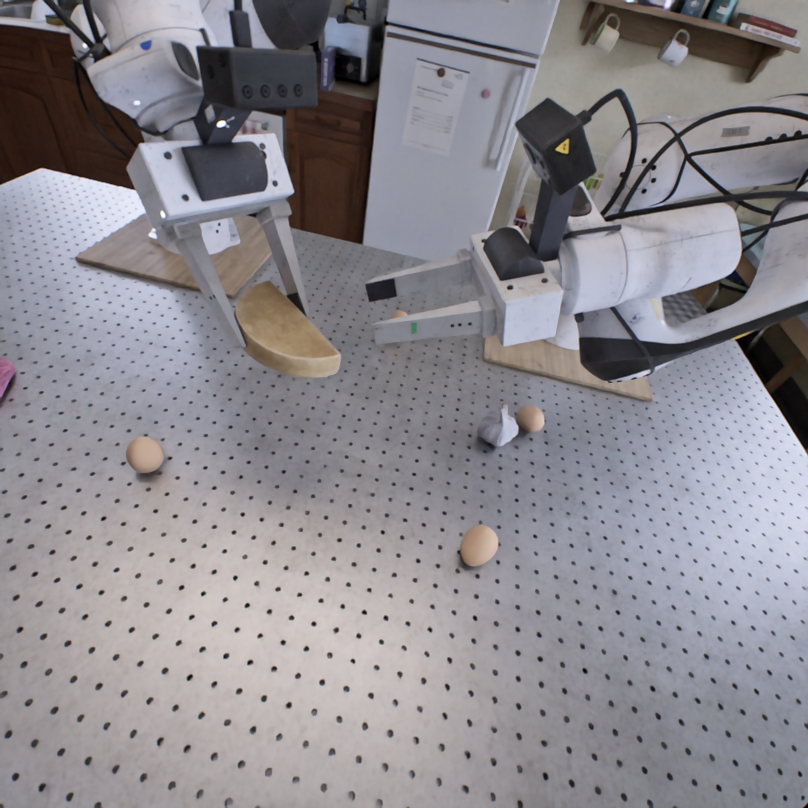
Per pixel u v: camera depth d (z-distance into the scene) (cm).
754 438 78.5
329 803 36.8
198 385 67.4
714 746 43.9
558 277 42.3
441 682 44.3
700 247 40.3
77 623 43.1
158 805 35.1
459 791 38.6
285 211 43.2
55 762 35.9
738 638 52.2
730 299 268.7
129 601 45.1
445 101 171.6
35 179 105.7
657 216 41.2
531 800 38.9
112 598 45.1
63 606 43.9
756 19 172.2
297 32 39.8
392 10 155.9
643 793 40.4
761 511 66.7
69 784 35.1
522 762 40.7
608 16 186.4
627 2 175.9
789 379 231.7
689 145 59.2
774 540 63.2
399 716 41.8
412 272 46.6
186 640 43.5
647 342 48.7
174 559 49.2
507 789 39.2
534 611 50.8
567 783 40.1
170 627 44.1
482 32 155.4
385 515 57.3
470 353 83.4
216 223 90.6
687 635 51.5
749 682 48.8
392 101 175.0
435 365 79.9
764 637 52.8
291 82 29.4
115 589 45.7
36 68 197.7
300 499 56.4
